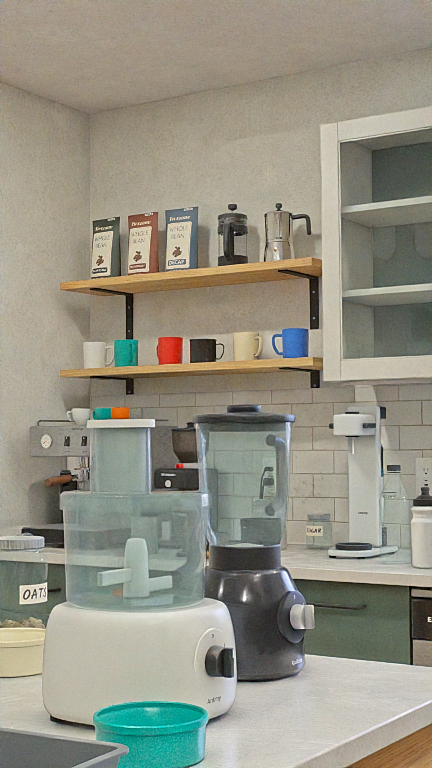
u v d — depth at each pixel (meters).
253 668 1.628
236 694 1.558
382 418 3.529
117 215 4.297
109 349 4.296
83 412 3.947
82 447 3.771
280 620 1.642
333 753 1.288
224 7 3.322
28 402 4.055
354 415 3.376
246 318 3.988
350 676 1.672
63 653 1.383
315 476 3.817
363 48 3.677
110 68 3.854
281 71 3.899
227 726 1.383
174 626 1.348
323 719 1.414
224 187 4.053
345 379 3.414
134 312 4.241
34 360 4.087
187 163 4.139
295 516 3.852
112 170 4.317
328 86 3.850
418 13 3.379
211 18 3.407
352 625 3.078
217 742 1.310
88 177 4.365
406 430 3.653
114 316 4.289
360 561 3.275
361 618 3.065
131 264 4.075
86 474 3.830
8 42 3.598
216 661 1.365
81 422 3.953
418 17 3.411
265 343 3.945
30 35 3.538
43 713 1.457
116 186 4.304
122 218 4.284
